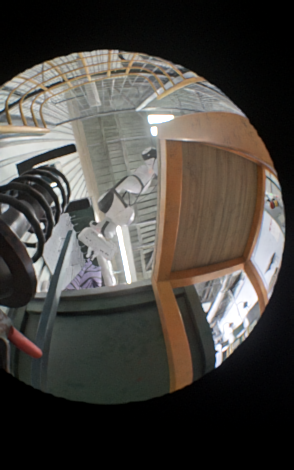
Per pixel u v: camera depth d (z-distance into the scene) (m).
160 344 0.361
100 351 0.380
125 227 2.215
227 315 2.666
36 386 0.094
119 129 3.480
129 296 0.528
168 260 0.379
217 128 0.101
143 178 0.897
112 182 4.773
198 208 0.358
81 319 0.502
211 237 0.395
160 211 0.354
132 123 4.186
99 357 0.360
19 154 0.800
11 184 0.216
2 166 0.642
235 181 0.321
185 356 0.206
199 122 0.130
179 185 0.299
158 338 0.382
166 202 0.315
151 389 0.207
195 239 0.397
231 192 0.336
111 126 4.134
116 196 0.801
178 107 1.253
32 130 0.262
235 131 0.075
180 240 0.397
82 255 1.604
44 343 0.196
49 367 0.320
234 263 0.415
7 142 0.676
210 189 0.336
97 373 0.305
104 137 4.027
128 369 0.306
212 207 0.356
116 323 0.467
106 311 0.510
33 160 0.433
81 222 1.599
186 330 0.373
